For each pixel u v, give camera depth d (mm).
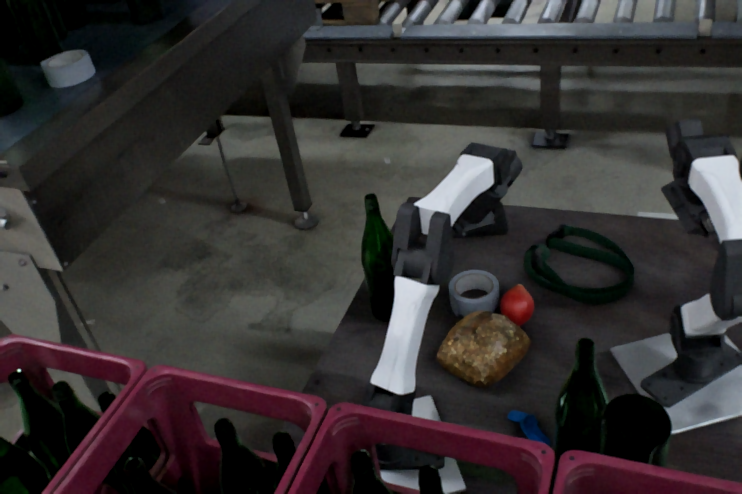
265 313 2699
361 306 1681
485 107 3685
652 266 1632
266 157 3636
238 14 2049
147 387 1094
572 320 1540
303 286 2788
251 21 2170
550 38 3009
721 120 3242
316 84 4229
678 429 1279
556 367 1446
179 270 2998
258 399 1049
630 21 3078
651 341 1447
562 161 3185
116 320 2806
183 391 1114
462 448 941
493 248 1771
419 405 1413
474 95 3807
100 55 1821
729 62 2814
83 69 1688
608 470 861
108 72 1719
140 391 1081
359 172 3382
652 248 1679
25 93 1697
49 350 1192
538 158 3235
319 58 3485
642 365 1404
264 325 2647
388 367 1250
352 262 2857
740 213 1061
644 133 3258
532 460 891
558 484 845
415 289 1229
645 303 1545
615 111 3450
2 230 1571
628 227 1752
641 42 2885
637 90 3575
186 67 1904
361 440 1014
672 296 1549
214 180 3537
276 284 2824
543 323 1546
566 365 1446
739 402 1303
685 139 1238
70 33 2000
